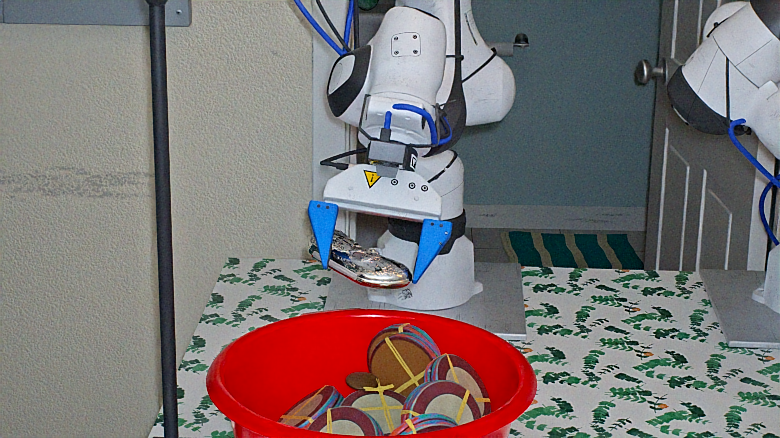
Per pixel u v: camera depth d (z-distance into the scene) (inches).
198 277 108.97
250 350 75.86
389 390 75.36
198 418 79.59
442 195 91.68
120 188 107.01
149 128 105.61
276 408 77.72
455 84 77.38
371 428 71.21
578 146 205.19
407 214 70.68
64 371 111.50
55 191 107.19
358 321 79.20
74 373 111.53
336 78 75.43
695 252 127.18
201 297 109.44
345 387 79.67
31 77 104.66
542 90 202.90
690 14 128.39
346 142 105.60
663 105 137.46
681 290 98.04
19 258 108.82
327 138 104.89
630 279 99.81
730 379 85.11
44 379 111.73
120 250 108.46
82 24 102.09
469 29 89.38
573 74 202.13
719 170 119.93
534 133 204.77
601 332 91.27
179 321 110.06
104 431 112.94
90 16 101.89
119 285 109.29
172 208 107.39
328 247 69.97
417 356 75.75
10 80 104.76
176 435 74.98
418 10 73.19
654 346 89.37
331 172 105.64
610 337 90.56
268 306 94.51
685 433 78.69
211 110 105.10
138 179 106.78
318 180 105.84
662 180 138.25
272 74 104.21
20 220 107.93
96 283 109.29
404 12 73.10
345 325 79.12
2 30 103.69
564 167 206.15
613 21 199.80
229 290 97.00
